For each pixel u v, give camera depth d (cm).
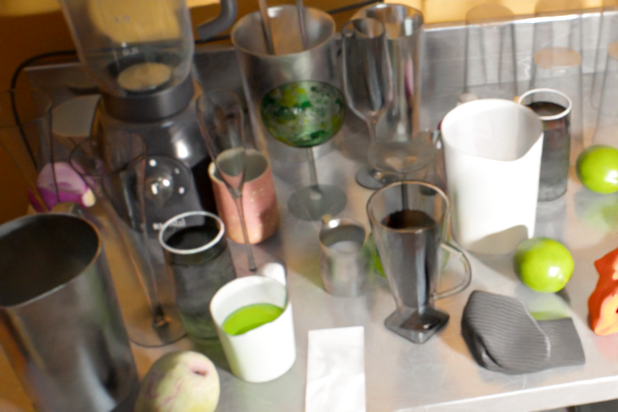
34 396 99.7
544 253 113.1
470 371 107.6
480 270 119.6
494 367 106.5
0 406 103.6
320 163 135.2
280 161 135.4
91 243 99.8
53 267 102.5
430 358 109.0
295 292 116.5
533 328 110.1
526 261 113.4
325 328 112.2
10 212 149.5
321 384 106.0
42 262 101.7
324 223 117.6
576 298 116.1
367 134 140.3
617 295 110.2
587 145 138.7
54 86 136.2
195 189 120.8
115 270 119.1
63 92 137.0
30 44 133.9
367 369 107.7
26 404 103.8
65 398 99.0
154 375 98.6
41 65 134.3
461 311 114.4
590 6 147.6
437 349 110.0
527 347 108.0
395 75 129.6
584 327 112.7
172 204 120.2
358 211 127.6
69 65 134.7
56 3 131.1
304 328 112.2
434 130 127.6
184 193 119.6
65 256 102.0
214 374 100.9
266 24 133.7
